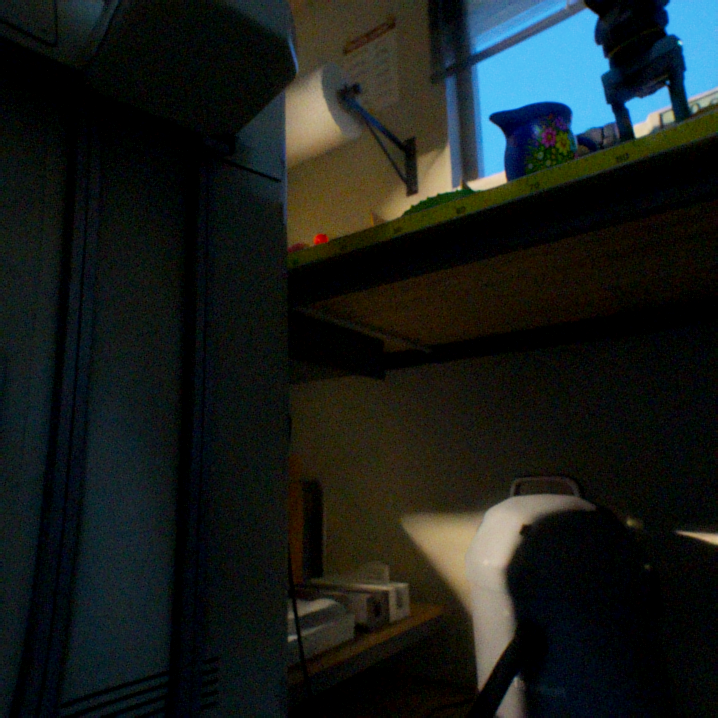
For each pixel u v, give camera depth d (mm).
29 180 634
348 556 1683
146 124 735
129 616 622
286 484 780
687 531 1214
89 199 642
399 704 1330
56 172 652
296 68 613
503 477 1449
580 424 1362
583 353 1382
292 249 1009
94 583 606
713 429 1213
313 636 1094
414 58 1813
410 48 1828
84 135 652
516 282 1055
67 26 641
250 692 696
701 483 1212
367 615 1231
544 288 1096
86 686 589
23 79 652
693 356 1252
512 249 779
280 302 821
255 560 727
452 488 1524
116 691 605
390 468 1643
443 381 1585
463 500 1502
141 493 650
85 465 618
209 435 684
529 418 1433
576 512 1065
